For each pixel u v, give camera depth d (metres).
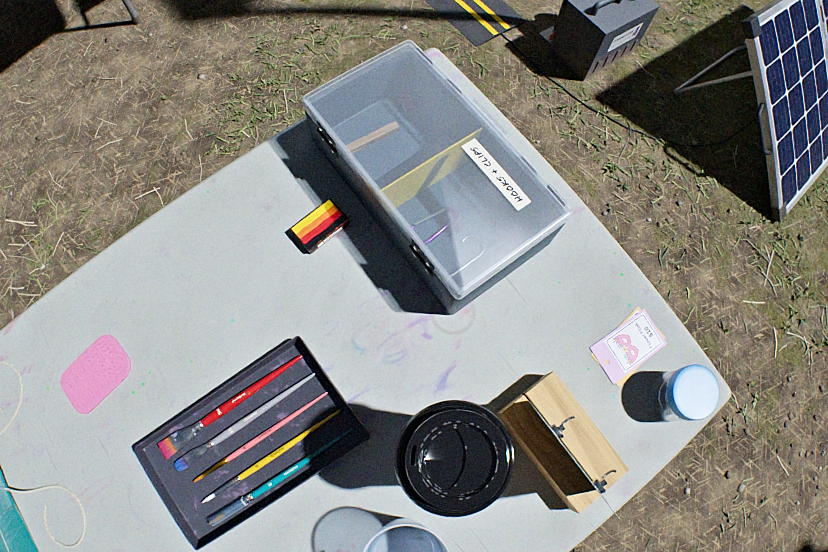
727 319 1.325
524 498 0.507
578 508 0.473
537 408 0.505
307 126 0.638
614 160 1.471
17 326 0.552
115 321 0.558
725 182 1.461
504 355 0.554
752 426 1.230
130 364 0.540
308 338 0.557
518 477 0.514
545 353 0.554
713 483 1.185
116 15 1.655
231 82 1.541
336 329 0.560
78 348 0.547
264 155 0.625
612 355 0.552
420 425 0.378
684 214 1.422
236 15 1.635
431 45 1.590
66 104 1.528
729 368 1.281
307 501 0.504
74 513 0.487
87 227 1.387
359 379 0.544
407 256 0.564
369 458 0.519
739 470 1.193
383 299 0.571
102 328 0.555
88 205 1.409
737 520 1.150
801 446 1.207
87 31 1.630
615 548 1.140
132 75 1.559
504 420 0.512
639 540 1.144
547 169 0.623
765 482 1.179
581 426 0.499
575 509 0.474
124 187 1.427
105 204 1.410
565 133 1.495
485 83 1.546
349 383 0.543
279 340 0.555
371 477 0.513
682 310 1.332
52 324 0.554
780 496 1.164
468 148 0.527
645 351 0.554
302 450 0.519
